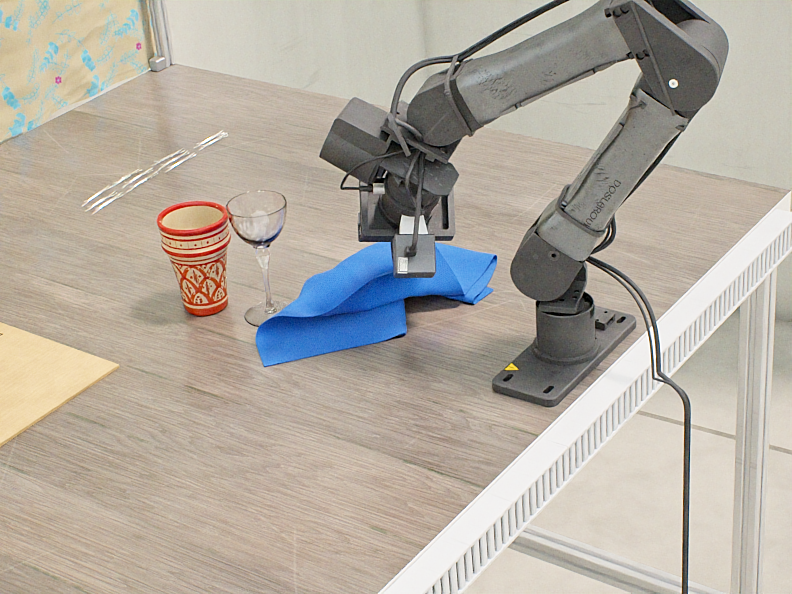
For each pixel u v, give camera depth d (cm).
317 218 202.7
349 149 161.5
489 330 175.7
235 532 147.7
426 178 161.3
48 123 236.5
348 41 333.0
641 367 167.5
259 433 161.5
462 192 206.1
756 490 218.9
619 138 153.1
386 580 140.1
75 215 208.6
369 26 338.6
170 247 178.0
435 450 156.7
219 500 152.2
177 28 285.8
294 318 180.0
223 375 171.7
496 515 147.5
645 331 173.1
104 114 237.9
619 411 164.9
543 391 162.6
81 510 152.4
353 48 335.2
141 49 250.3
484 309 179.8
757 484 218.5
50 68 237.6
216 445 160.2
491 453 155.6
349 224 200.6
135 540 147.7
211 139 226.9
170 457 159.0
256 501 151.6
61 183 217.7
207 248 177.6
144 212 207.9
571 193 157.9
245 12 301.5
